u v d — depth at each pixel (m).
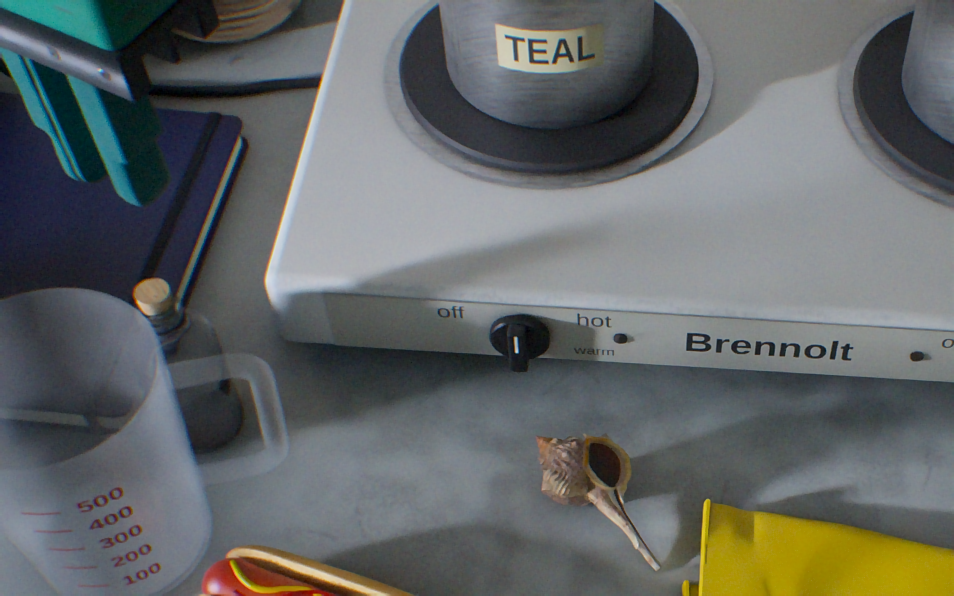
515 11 0.682
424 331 0.709
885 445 0.727
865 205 0.739
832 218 0.732
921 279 0.712
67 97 0.530
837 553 0.670
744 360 0.722
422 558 0.671
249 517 0.678
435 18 0.791
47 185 0.769
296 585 0.625
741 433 0.725
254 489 0.687
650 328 0.703
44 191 0.766
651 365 0.747
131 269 0.738
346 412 0.717
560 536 0.683
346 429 0.711
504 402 0.727
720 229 0.723
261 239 0.781
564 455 0.667
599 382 0.738
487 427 0.717
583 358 0.724
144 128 0.531
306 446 0.703
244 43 0.873
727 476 0.709
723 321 0.697
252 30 0.854
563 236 0.713
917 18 0.740
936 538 0.696
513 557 0.674
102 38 0.450
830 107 0.782
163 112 0.807
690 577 0.674
